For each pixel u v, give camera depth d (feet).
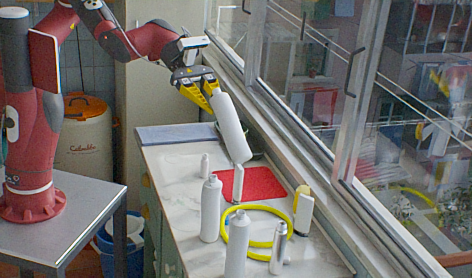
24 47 4.876
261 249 5.228
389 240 4.763
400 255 4.626
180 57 5.178
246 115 7.522
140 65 8.939
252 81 7.954
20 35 4.812
